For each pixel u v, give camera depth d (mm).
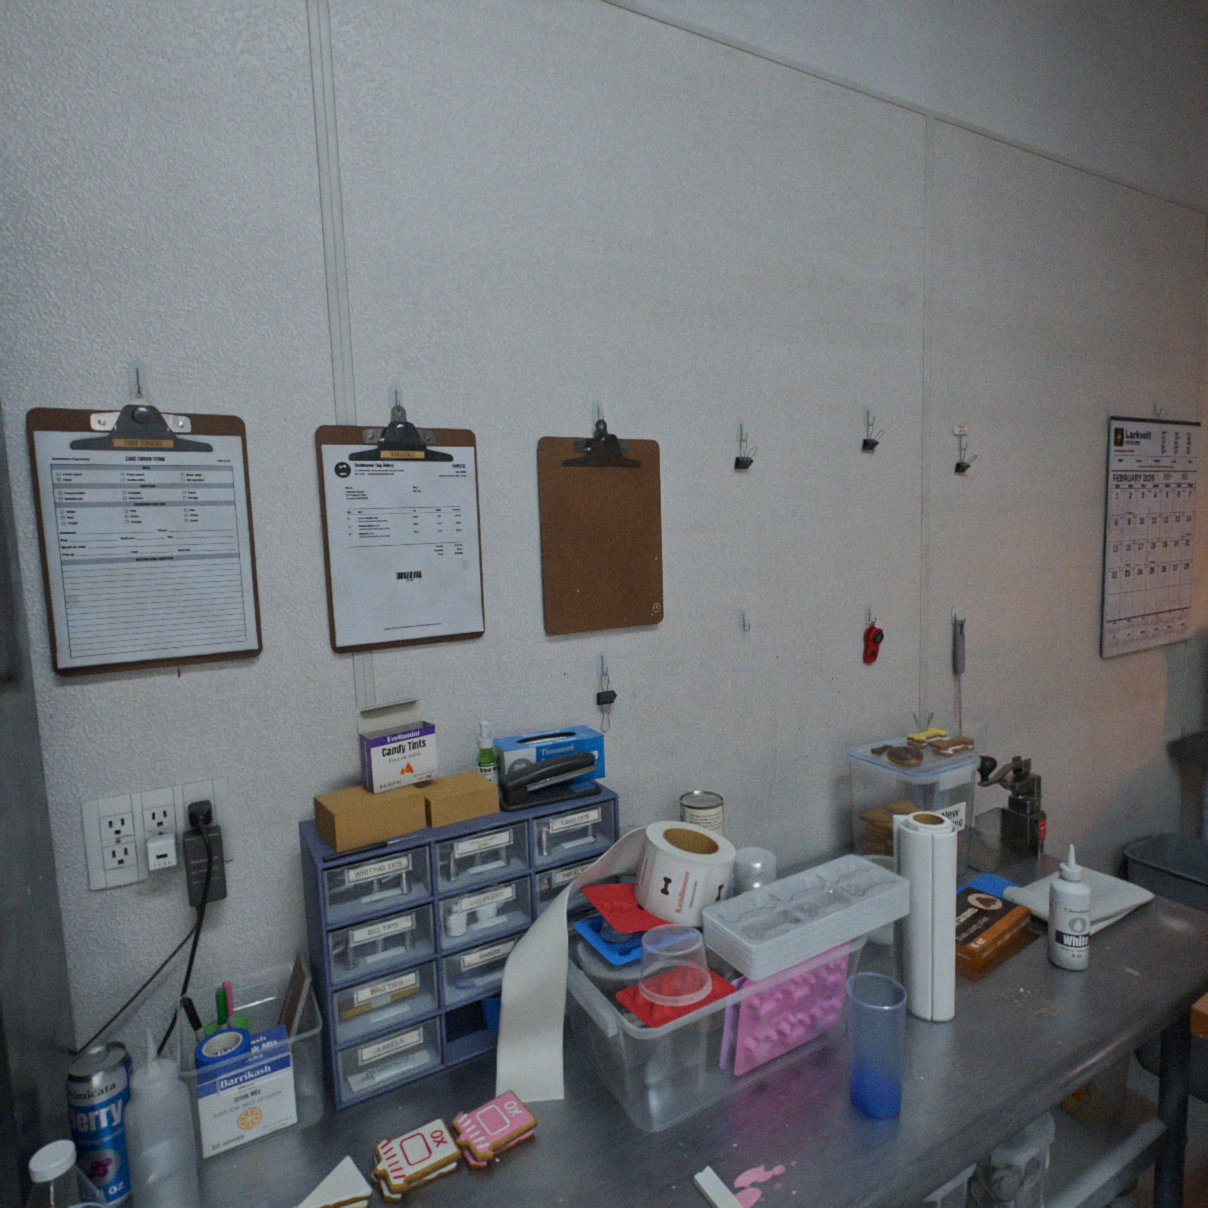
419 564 1103
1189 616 2276
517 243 1156
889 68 1513
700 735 1405
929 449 1657
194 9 928
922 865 1027
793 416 1458
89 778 935
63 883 930
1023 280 1779
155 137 918
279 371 1006
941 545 1705
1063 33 1782
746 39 1336
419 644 1122
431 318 1100
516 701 1214
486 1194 798
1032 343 1815
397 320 1076
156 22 910
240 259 973
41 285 875
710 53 1301
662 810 1375
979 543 1773
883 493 1599
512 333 1163
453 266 1110
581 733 1164
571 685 1262
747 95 1346
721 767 1436
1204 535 2317
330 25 1004
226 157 956
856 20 1460
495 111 1123
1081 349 1917
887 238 1546
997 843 1580
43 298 877
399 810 963
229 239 965
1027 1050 983
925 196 1591
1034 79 1741
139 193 914
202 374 962
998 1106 894
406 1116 907
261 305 989
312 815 1071
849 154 1477
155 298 931
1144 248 2026
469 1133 855
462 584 1139
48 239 875
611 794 1084
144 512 929
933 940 1032
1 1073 631
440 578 1121
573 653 1259
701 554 1374
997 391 1762
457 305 1117
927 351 1630
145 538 932
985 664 1820
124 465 915
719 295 1350
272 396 1004
